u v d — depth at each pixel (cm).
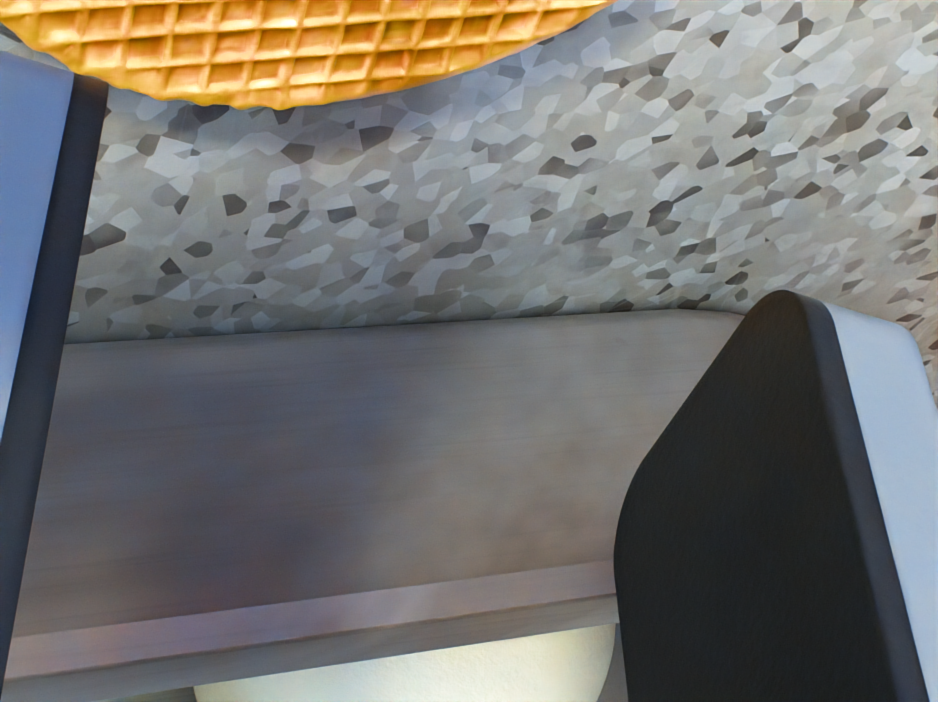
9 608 6.1
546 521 19.7
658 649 9.7
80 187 7.6
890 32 20.4
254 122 18.3
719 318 23.6
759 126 21.2
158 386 19.7
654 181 21.5
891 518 8.2
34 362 6.8
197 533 18.2
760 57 20.1
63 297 7.1
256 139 18.5
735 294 24.4
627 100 20.0
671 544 9.9
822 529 8.4
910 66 21.1
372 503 19.2
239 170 18.9
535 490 20.0
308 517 18.8
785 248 23.8
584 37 18.8
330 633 16.9
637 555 10.3
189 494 18.6
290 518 18.7
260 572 18.0
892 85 21.4
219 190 19.0
